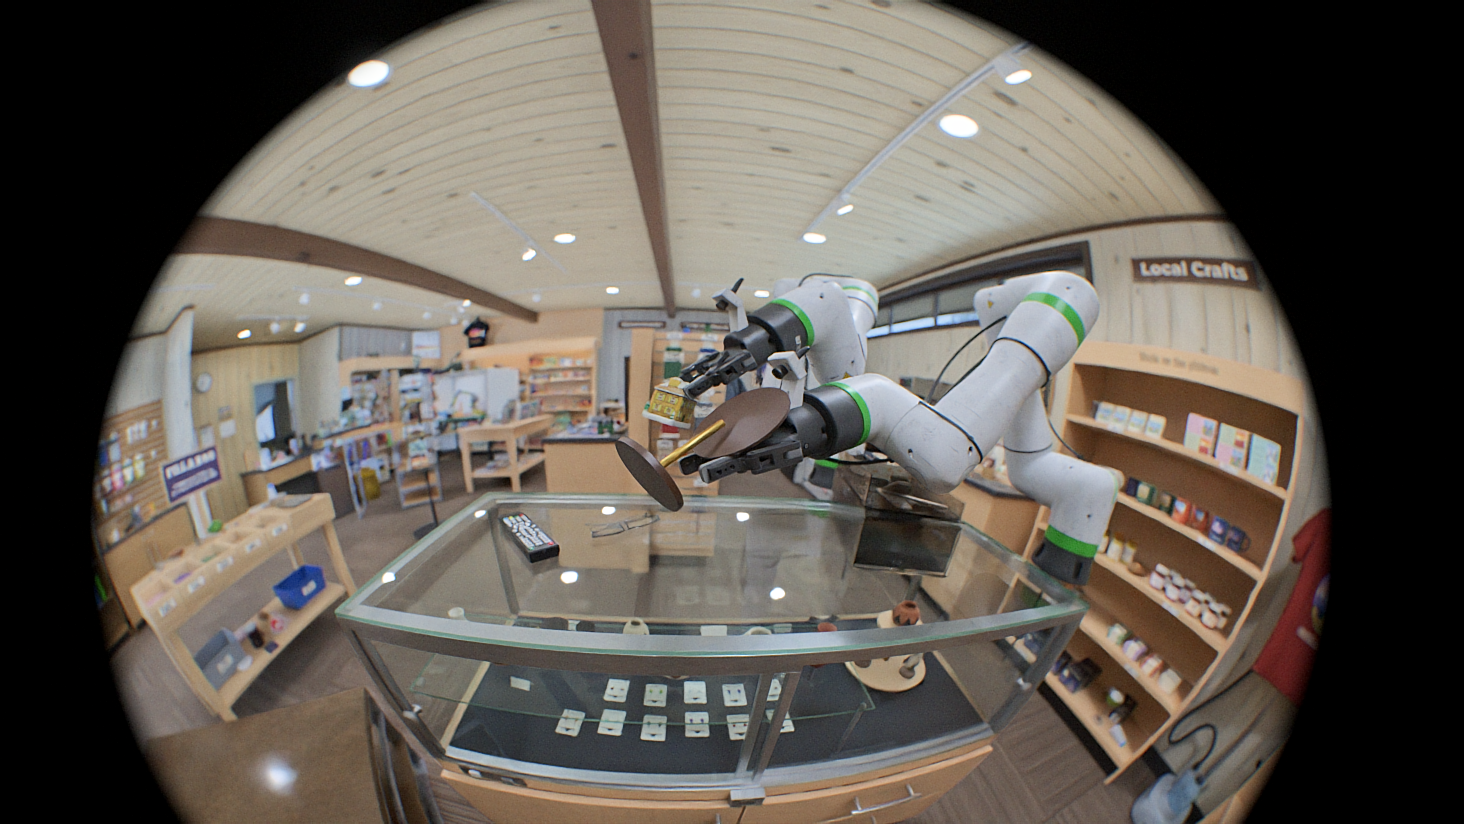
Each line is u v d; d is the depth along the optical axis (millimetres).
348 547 2203
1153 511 720
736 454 380
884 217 1630
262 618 896
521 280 3317
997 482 1689
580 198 1603
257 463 1884
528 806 523
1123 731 739
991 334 524
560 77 422
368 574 1895
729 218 2033
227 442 1855
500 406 4642
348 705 595
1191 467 628
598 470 2066
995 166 678
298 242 695
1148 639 828
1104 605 1145
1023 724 1088
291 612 1048
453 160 797
